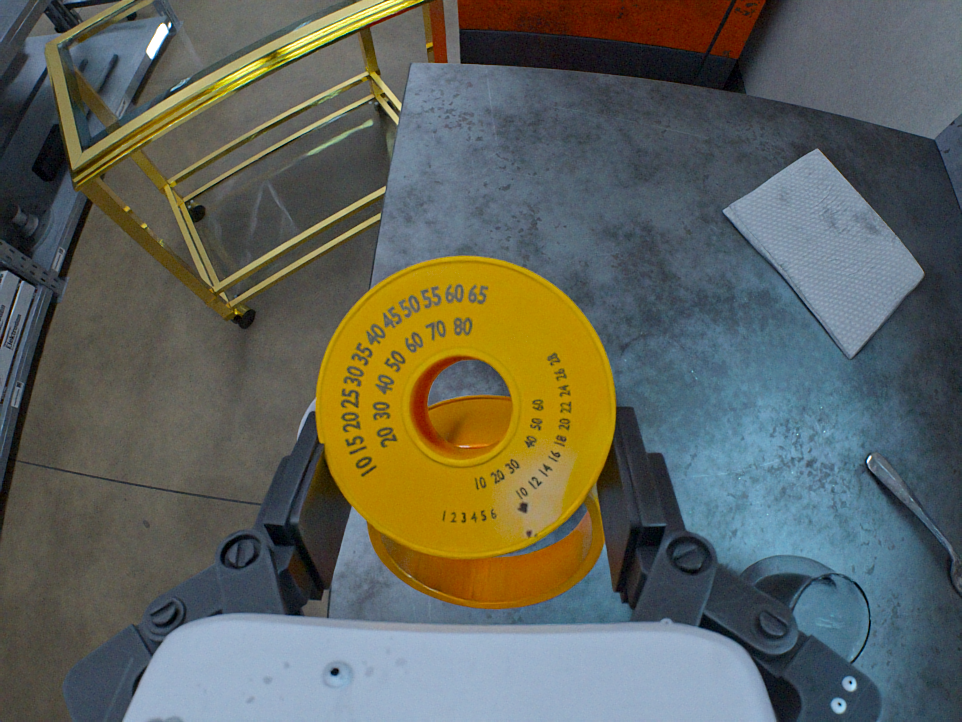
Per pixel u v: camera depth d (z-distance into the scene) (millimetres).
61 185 1444
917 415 387
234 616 78
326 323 1378
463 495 125
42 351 1354
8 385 1227
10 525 1187
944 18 482
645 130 476
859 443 381
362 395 129
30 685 1056
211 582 103
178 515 1215
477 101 486
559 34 992
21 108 1577
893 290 416
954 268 435
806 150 475
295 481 117
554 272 427
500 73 499
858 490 369
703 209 448
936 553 349
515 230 440
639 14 915
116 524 1202
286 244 1225
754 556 356
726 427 387
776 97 932
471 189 453
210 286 1179
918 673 320
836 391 395
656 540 105
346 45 1717
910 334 411
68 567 1159
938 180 471
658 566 97
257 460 1263
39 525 1191
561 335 125
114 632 1112
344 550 359
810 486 371
